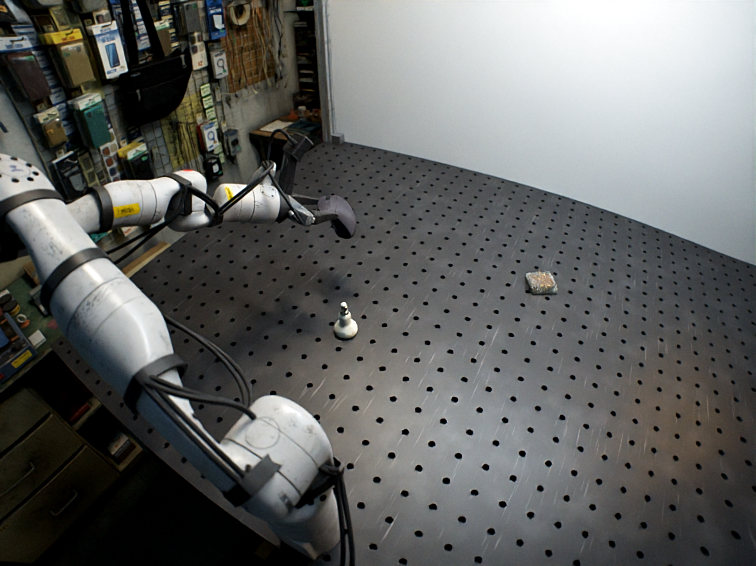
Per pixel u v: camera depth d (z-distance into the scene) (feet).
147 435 2.185
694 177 3.245
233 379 2.524
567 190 4.138
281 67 6.162
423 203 4.056
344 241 3.597
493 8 3.335
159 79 4.306
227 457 0.998
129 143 4.809
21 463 3.100
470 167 4.596
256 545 4.077
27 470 3.169
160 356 1.108
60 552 3.767
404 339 2.767
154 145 5.192
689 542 1.609
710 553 1.570
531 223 3.796
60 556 3.737
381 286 3.161
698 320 2.786
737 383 2.301
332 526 1.575
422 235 3.650
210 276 3.278
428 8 3.641
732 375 2.355
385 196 4.164
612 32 2.910
